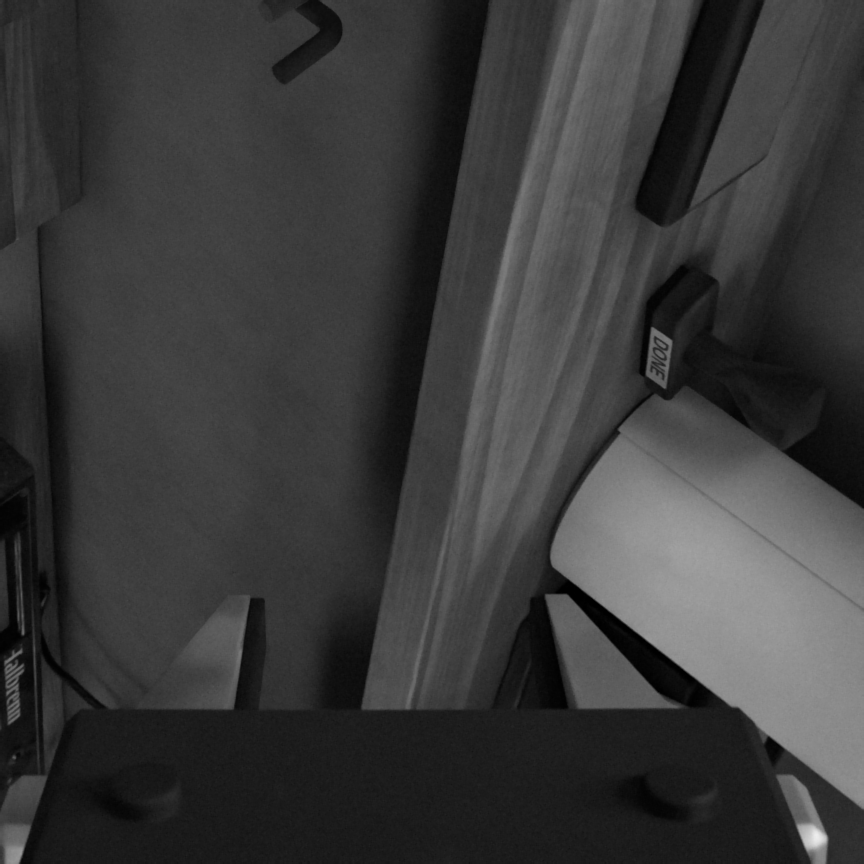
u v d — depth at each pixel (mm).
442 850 135
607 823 138
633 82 441
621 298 526
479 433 499
